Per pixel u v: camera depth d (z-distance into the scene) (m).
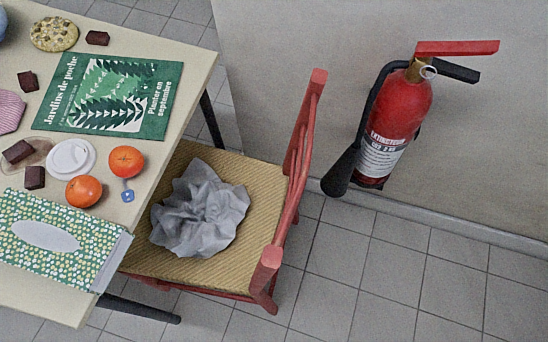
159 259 0.997
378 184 1.034
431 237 1.455
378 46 0.789
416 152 1.081
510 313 1.341
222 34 0.907
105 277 0.671
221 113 1.720
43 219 0.683
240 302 1.377
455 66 0.670
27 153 0.795
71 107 0.846
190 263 0.990
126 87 0.865
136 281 1.420
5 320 1.385
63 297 0.683
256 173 1.092
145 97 0.852
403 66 0.684
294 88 0.997
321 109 1.041
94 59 0.900
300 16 0.784
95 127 0.823
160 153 0.798
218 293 1.227
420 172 1.169
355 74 0.880
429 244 1.444
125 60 0.897
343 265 1.420
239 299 1.219
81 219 0.681
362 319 1.342
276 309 1.324
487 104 0.839
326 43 0.825
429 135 0.995
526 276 1.390
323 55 0.859
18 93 0.870
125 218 0.740
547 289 1.372
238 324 1.347
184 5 2.000
